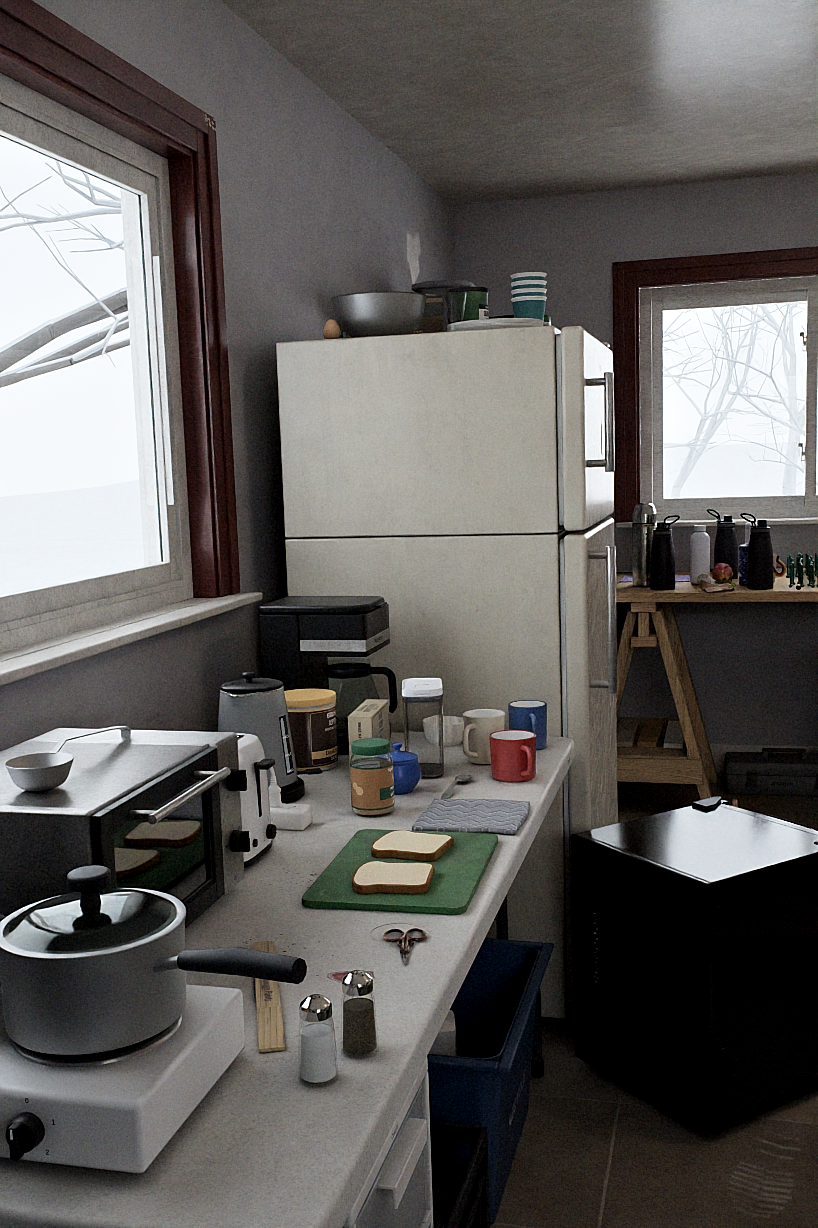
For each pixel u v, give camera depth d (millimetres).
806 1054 2573
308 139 3418
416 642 2894
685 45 3264
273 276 3154
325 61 3284
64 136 2289
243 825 1907
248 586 2988
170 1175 1108
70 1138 1104
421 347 2797
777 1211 2235
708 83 3610
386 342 2816
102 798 1469
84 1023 1140
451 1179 2045
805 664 5085
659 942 2561
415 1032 1364
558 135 4128
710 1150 2431
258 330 3053
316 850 2007
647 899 2512
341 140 3708
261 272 3073
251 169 3011
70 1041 1142
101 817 1411
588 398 2801
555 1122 2547
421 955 1571
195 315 2721
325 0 2854
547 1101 2629
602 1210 2252
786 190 4865
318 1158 1126
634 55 3328
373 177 4040
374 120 3866
